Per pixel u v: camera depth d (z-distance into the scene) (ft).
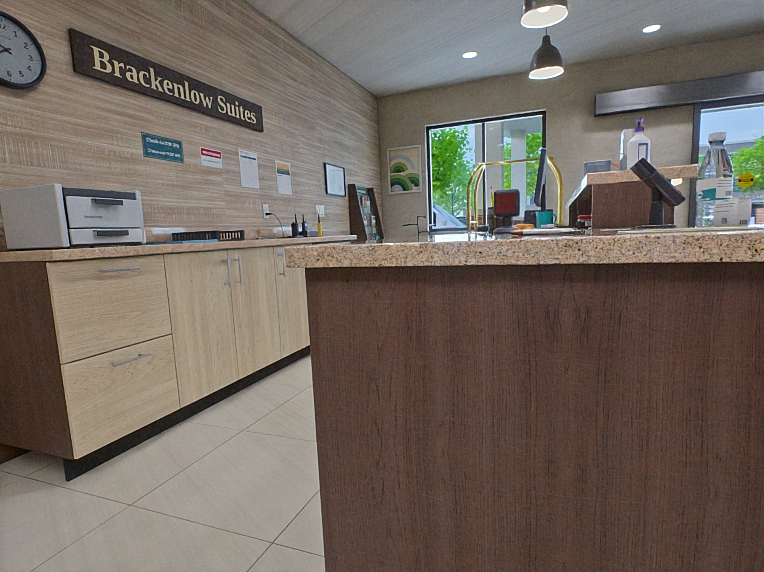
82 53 7.063
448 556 2.600
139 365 6.236
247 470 5.634
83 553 4.243
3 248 6.057
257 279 8.728
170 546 4.286
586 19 12.713
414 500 2.632
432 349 2.457
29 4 6.403
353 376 2.669
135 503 5.027
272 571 3.911
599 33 13.687
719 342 1.953
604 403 2.164
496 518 2.456
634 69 15.566
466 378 2.407
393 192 19.407
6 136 6.143
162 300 6.598
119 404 5.950
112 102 7.620
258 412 7.498
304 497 4.995
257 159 11.379
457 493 2.522
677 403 2.047
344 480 2.799
